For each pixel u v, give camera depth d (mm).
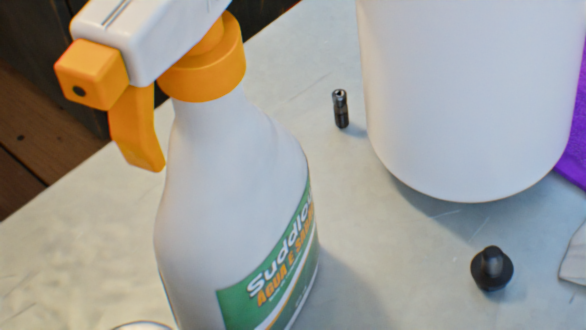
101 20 348
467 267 546
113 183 584
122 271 549
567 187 576
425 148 524
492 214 566
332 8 665
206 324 479
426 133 515
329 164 588
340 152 594
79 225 568
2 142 1856
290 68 634
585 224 556
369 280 542
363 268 547
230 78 404
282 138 470
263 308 485
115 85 346
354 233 560
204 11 379
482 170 529
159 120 611
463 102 491
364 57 520
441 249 553
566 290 536
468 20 451
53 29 1601
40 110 1898
